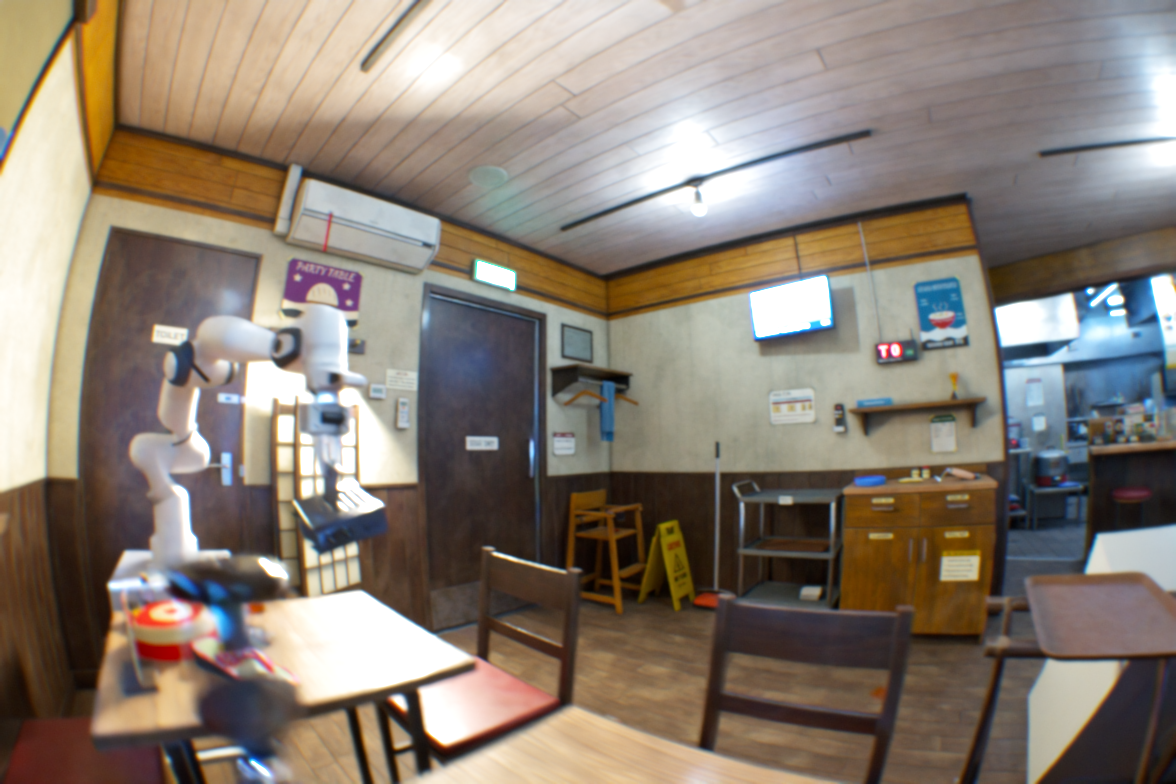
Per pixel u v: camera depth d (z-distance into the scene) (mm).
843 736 1210
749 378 3036
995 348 1992
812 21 1147
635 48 1387
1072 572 1943
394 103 1601
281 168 1864
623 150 2069
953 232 2162
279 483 1805
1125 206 1577
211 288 1629
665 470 3394
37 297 811
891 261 2428
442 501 2600
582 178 2330
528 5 1172
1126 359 3929
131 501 1274
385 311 2359
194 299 1564
